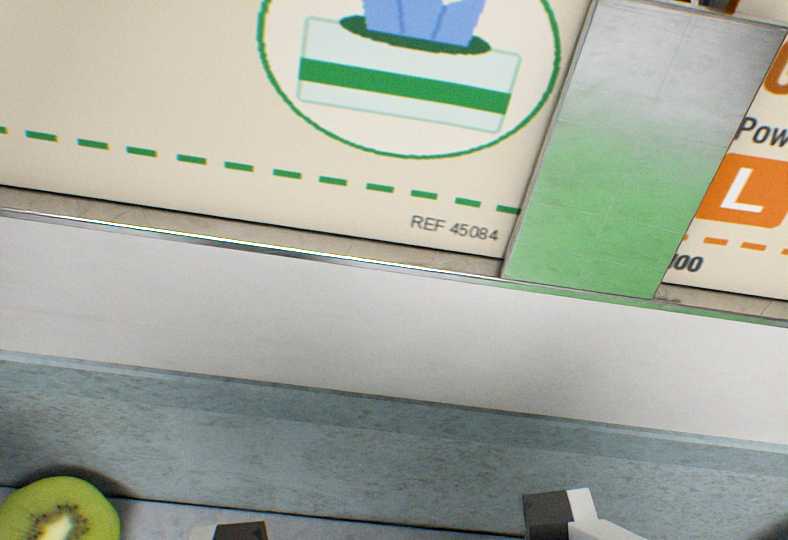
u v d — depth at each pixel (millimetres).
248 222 329
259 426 553
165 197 321
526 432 554
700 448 568
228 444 565
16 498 542
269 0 271
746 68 280
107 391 522
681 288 354
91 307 482
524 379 527
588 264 335
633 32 271
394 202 326
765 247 343
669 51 276
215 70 287
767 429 563
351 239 335
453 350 509
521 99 296
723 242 341
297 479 592
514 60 287
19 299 477
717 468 583
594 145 299
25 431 553
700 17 268
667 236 326
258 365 515
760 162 315
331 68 287
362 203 325
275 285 473
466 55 286
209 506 612
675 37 273
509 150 310
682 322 497
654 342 508
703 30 271
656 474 595
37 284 470
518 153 311
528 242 327
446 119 302
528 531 259
